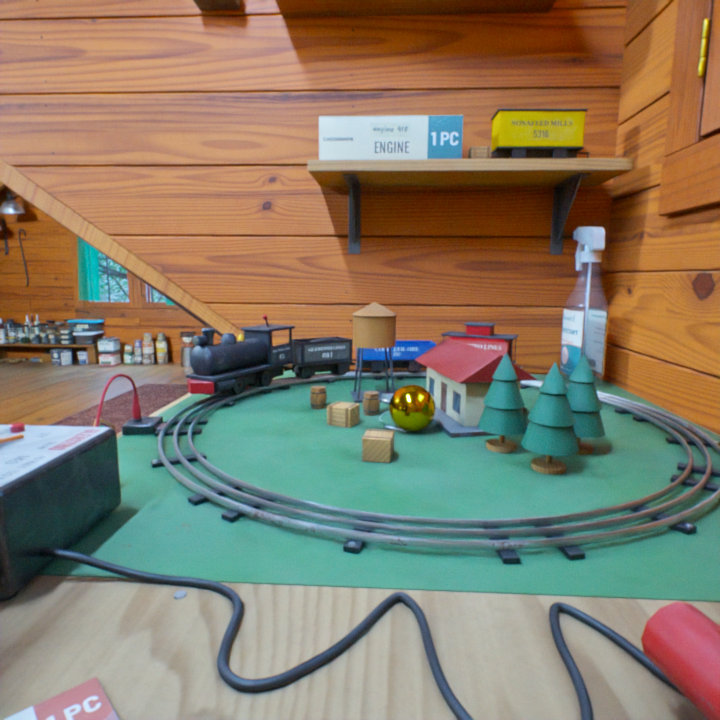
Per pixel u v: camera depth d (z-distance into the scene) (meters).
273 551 0.361
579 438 0.575
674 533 0.391
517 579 0.330
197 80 0.998
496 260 1.019
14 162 1.042
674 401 0.761
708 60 0.661
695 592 0.318
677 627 0.214
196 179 1.028
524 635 0.279
